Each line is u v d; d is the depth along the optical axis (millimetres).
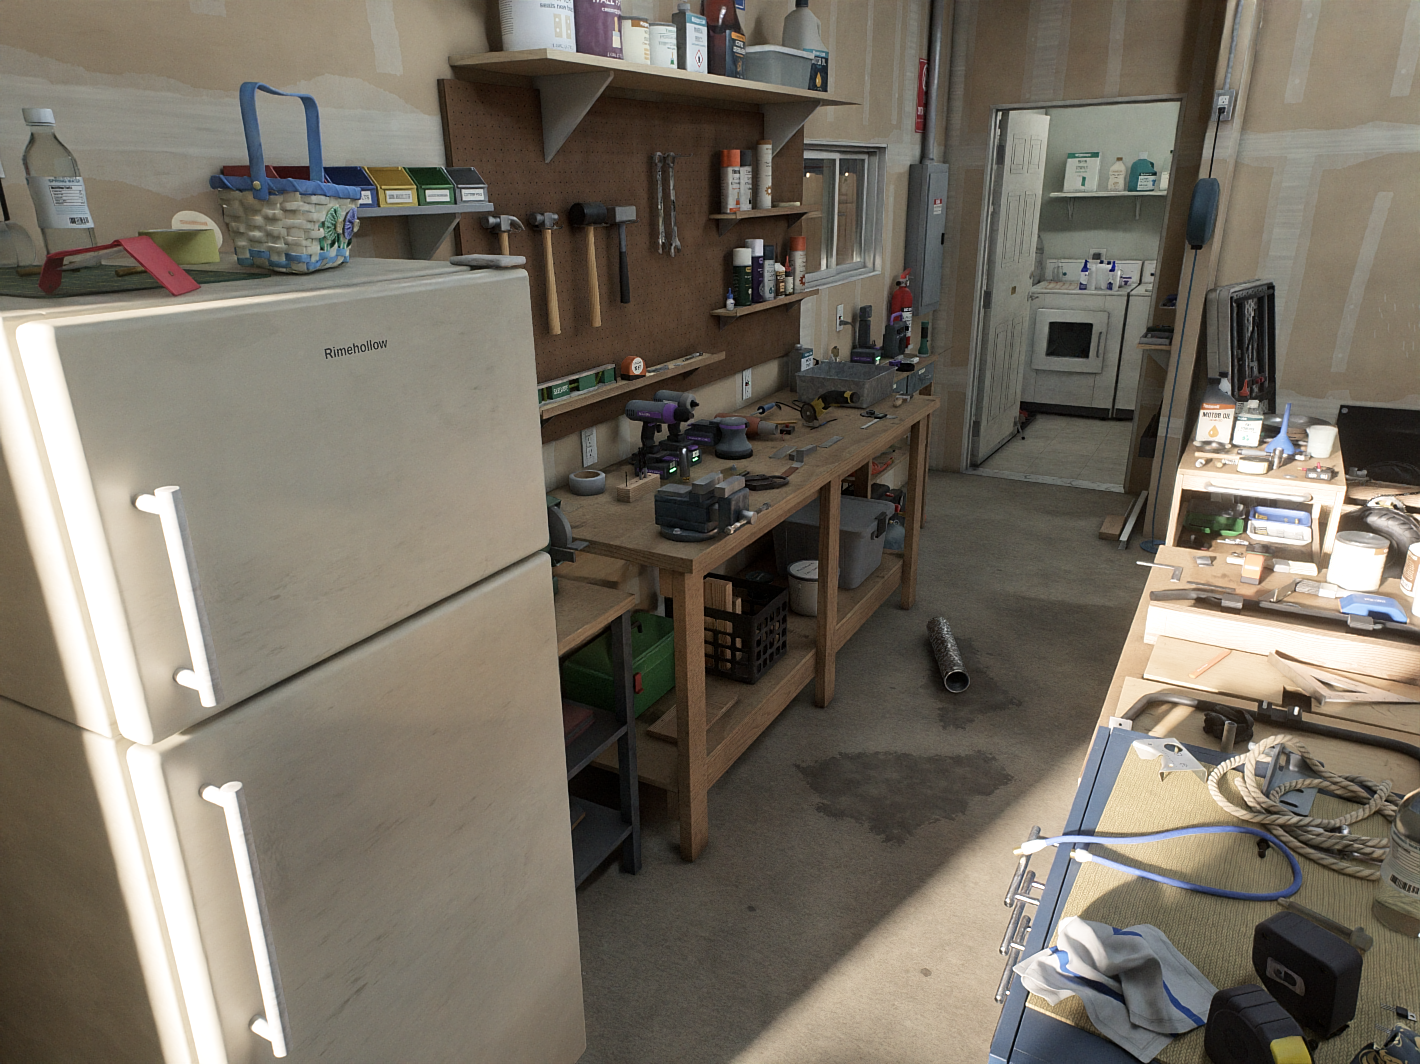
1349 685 1917
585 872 2376
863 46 4286
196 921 1150
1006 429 6584
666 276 3140
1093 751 1476
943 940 2368
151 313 1000
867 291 4802
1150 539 4902
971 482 5851
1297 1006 1000
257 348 1098
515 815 1660
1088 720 3300
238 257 1326
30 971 1421
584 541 2433
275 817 1222
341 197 1353
